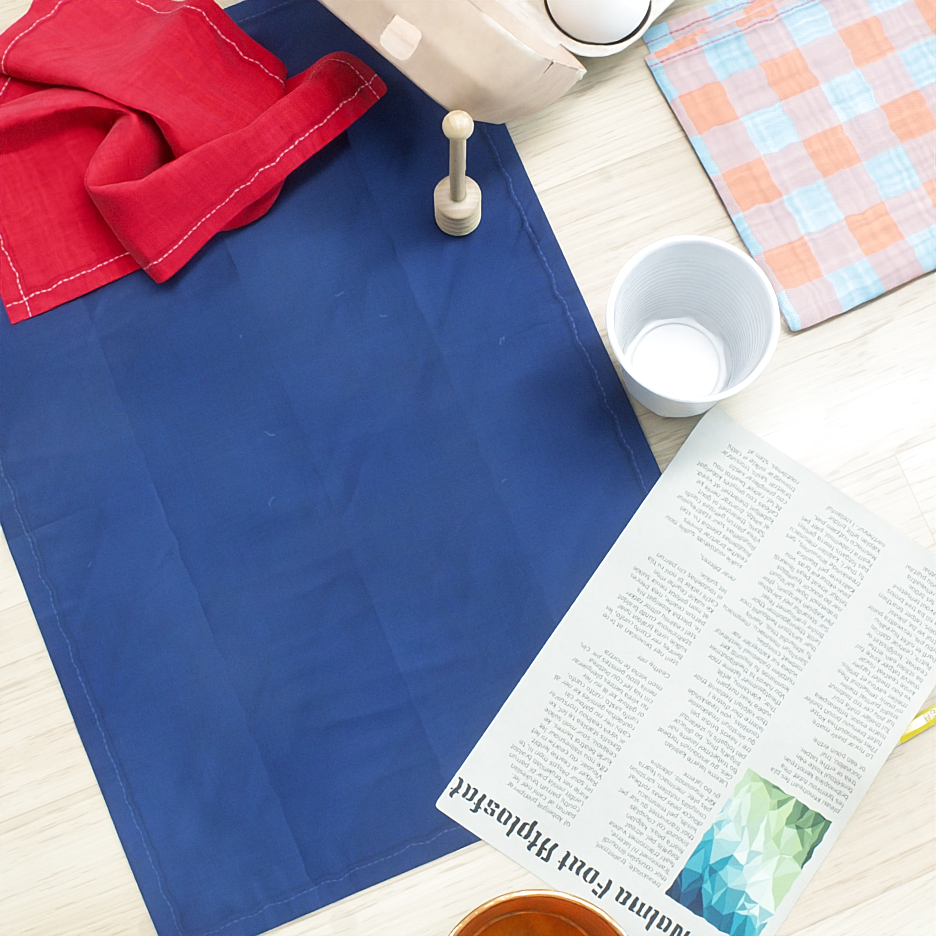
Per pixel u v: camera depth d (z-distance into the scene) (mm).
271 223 895
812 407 876
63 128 883
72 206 889
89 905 832
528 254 891
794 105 902
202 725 847
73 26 904
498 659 852
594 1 850
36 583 861
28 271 889
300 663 853
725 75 905
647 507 865
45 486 870
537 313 885
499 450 871
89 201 890
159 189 854
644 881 832
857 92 903
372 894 832
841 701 847
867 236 888
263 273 890
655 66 907
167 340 884
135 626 857
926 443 872
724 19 913
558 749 843
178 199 859
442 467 870
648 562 860
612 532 863
